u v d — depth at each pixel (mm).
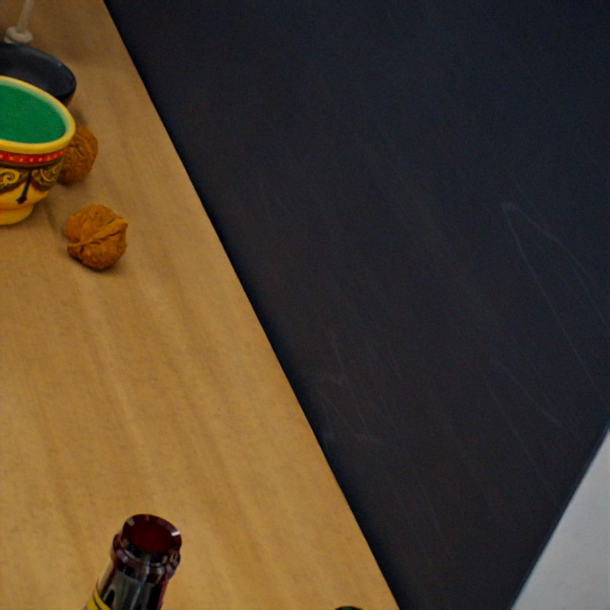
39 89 1167
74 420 1004
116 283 1137
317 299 1099
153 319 1117
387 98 1040
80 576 900
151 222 1215
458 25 974
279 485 1019
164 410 1041
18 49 1283
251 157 1206
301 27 1153
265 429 1060
